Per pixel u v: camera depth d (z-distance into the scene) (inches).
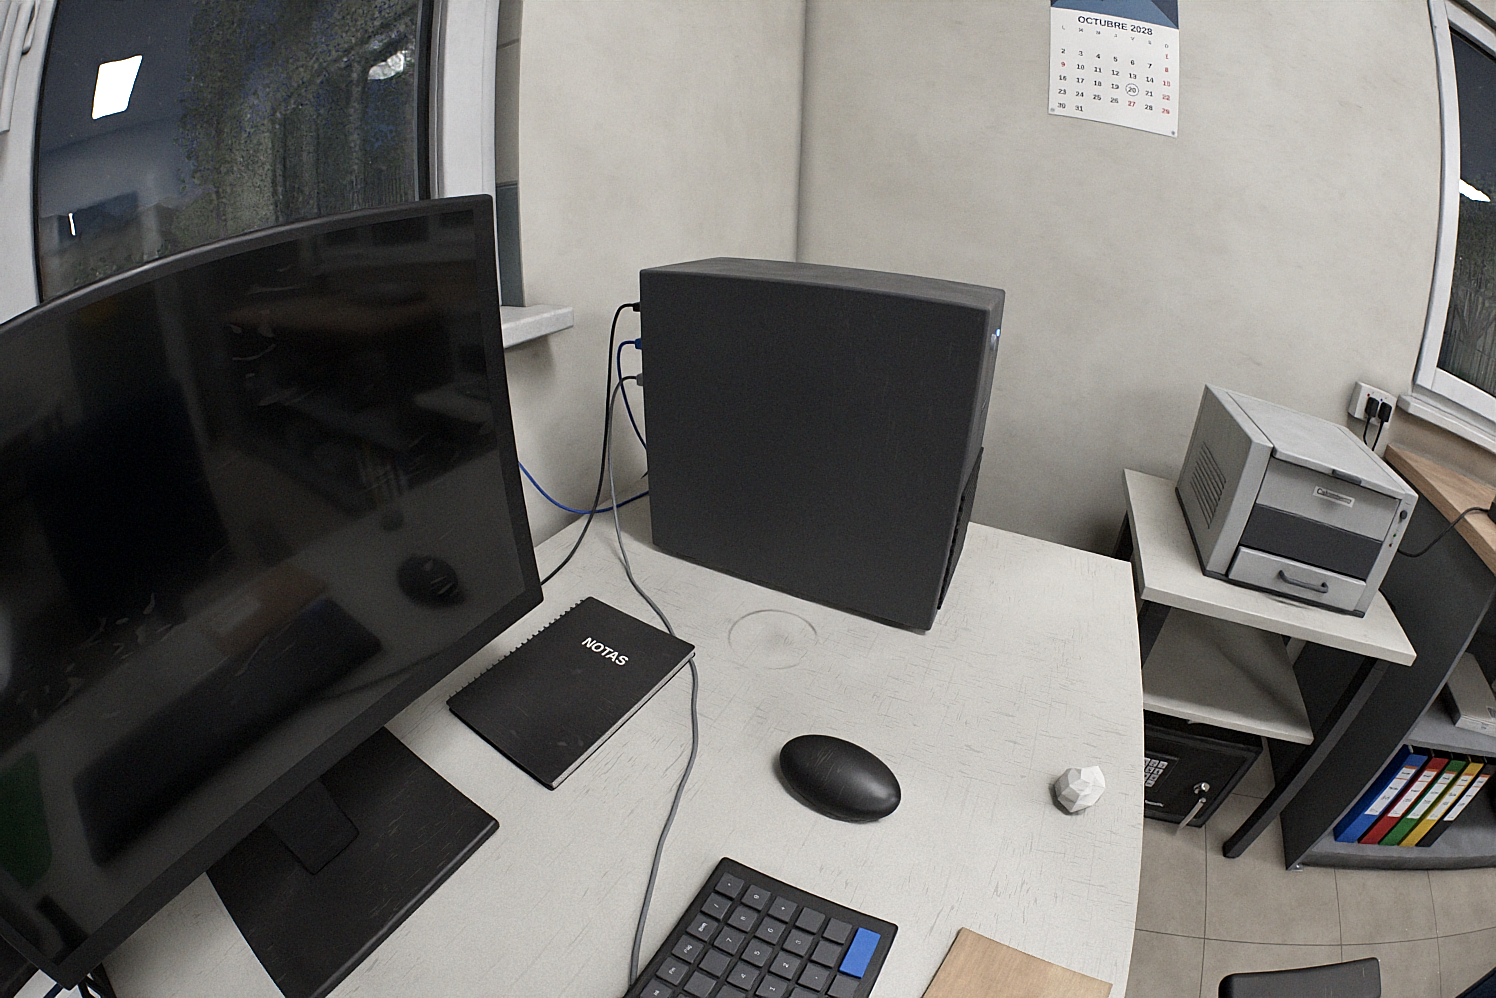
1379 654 23.79
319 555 10.89
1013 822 15.98
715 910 12.91
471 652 15.98
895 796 16.24
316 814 11.83
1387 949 19.41
